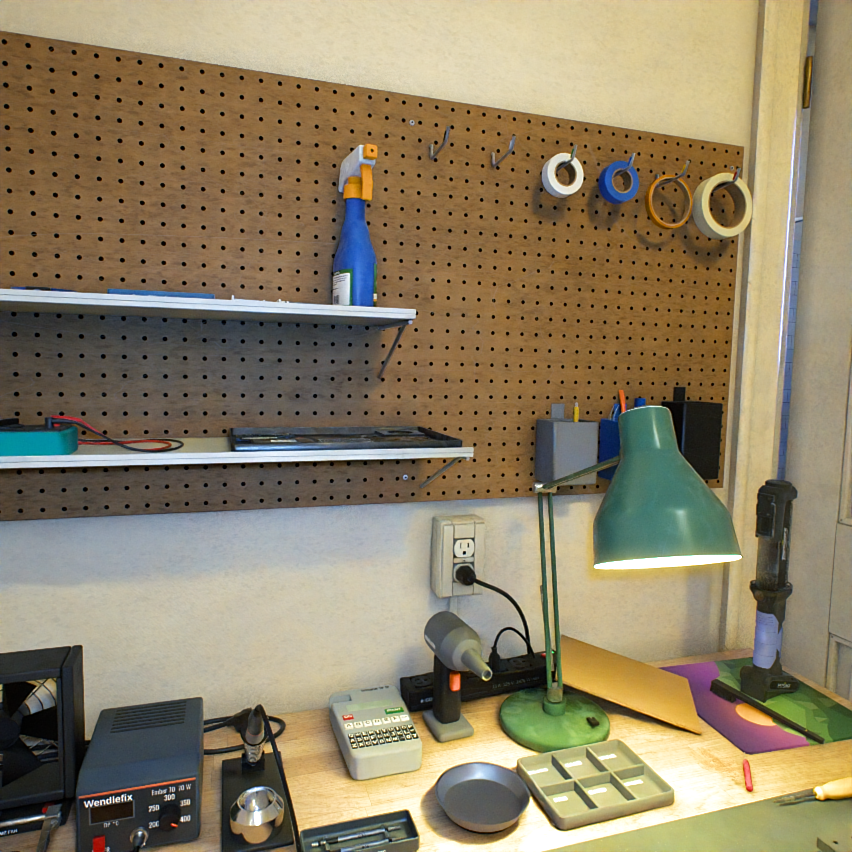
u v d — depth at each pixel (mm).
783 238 1181
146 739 728
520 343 1030
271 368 915
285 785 559
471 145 976
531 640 1111
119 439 853
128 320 854
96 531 885
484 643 1084
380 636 1026
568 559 1119
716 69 1122
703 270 1125
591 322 1066
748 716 969
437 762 846
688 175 1098
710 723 948
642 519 598
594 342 1071
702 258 1122
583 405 1076
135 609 909
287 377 923
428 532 1035
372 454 762
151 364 867
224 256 883
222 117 866
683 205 1100
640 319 1094
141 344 861
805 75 1176
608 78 1060
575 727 900
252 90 875
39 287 752
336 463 956
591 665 1037
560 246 1036
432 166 960
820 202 1161
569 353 1059
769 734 922
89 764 681
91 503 860
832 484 1143
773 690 1010
